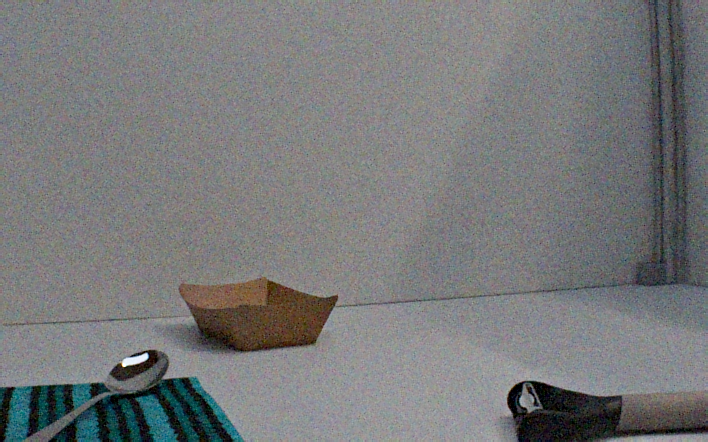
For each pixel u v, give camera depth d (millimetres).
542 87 1110
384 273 1066
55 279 960
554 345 793
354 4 1036
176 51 983
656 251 1168
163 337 877
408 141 1064
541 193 1118
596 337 821
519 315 957
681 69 1135
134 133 976
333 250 1047
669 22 1134
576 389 635
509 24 1093
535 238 1119
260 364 751
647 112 1157
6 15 927
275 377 704
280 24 1013
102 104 964
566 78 1119
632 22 1144
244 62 1005
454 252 1089
